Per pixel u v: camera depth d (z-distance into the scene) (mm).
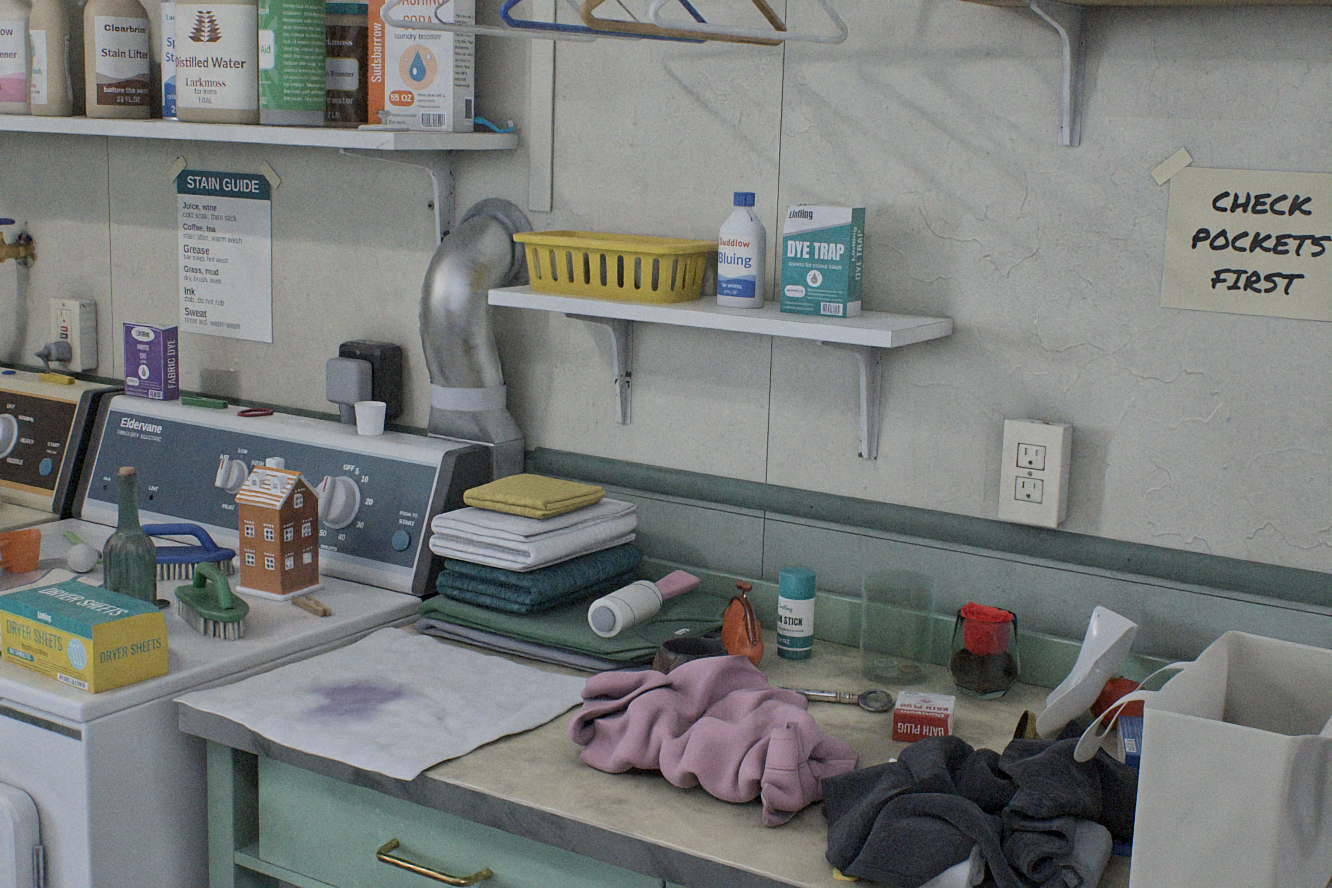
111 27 2532
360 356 2511
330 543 2377
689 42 2068
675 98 2228
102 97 2543
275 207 2635
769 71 2150
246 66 2388
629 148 2276
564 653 2068
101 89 2541
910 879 1465
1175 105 1888
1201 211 1886
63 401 2710
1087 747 1505
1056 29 1948
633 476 2333
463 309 2315
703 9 2188
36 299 2966
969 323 2051
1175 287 1912
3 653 1971
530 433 2428
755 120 2170
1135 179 1922
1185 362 1920
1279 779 1313
